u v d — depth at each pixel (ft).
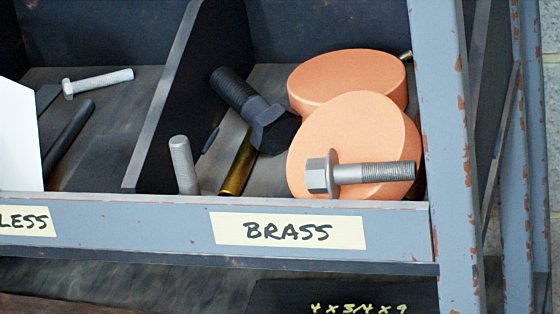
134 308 4.708
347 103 2.929
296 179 2.906
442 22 2.383
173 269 4.895
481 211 2.855
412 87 3.429
